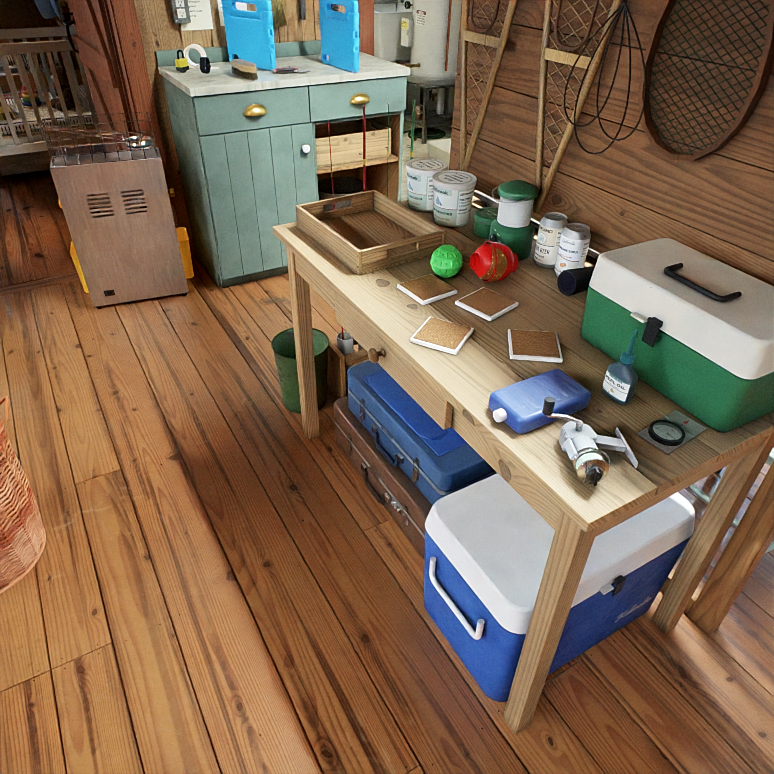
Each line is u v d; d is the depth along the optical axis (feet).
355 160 9.605
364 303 4.412
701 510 6.145
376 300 4.450
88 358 8.074
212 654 4.855
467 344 4.005
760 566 5.616
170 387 7.605
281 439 6.880
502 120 5.263
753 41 3.336
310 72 8.610
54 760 4.227
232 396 7.485
